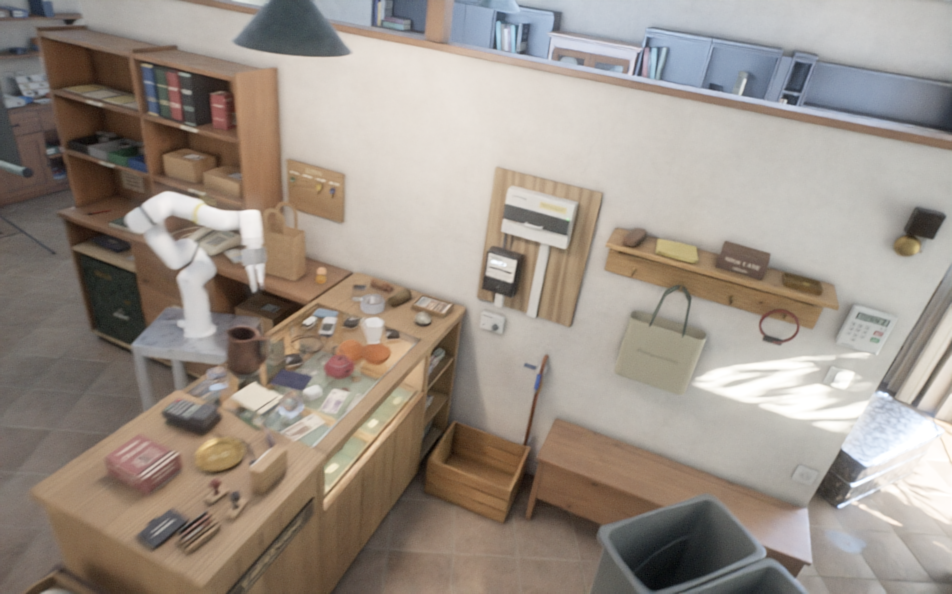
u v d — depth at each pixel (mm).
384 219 2939
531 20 6111
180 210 2289
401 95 2617
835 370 2379
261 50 1596
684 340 2468
